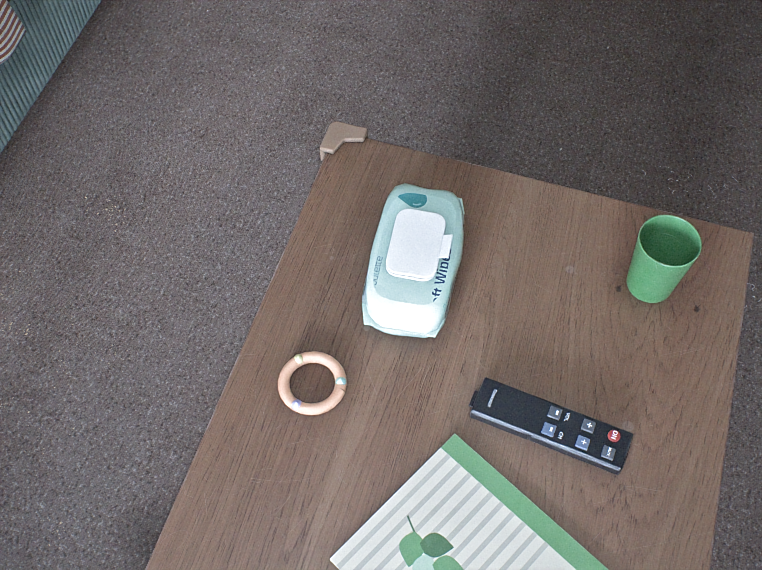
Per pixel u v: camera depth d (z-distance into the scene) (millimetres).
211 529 1024
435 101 1931
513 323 1157
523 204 1249
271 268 1723
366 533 1017
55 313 1672
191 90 1942
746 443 1556
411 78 1963
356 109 1919
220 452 1069
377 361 1129
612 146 1874
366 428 1085
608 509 1039
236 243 1751
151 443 1549
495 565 1000
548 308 1168
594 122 1905
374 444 1075
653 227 1134
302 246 1212
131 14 2053
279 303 1169
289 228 1769
